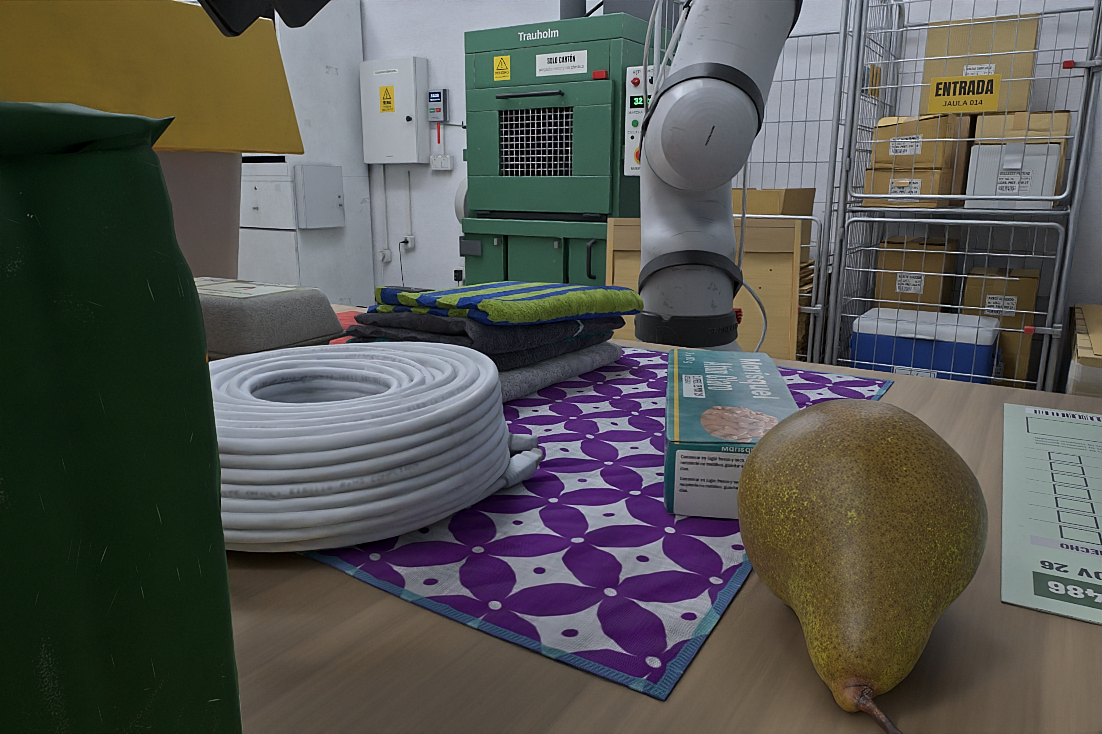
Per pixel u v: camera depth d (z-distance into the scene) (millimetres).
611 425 480
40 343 119
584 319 605
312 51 4582
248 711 226
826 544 235
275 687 237
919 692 235
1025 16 2747
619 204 3429
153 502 135
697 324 884
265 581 299
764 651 255
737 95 783
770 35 821
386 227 5092
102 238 125
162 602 139
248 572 305
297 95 4532
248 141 809
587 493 380
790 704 229
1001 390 570
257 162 5041
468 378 362
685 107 776
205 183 844
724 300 897
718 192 919
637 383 585
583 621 270
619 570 306
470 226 3823
